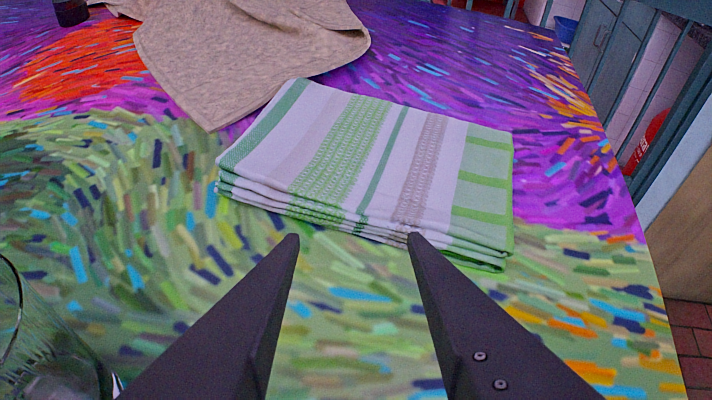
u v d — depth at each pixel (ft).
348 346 0.756
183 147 1.123
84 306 0.745
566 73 1.694
